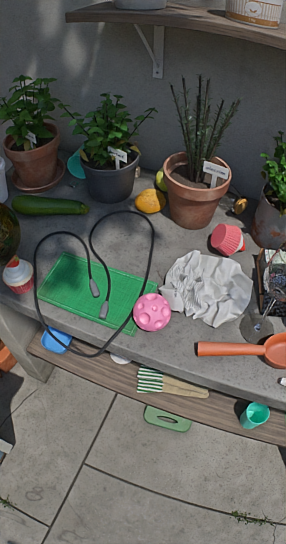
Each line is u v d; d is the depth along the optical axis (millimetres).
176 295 646
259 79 636
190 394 1051
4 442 1106
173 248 769
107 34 677
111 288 697
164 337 636
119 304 674
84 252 760
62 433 1281
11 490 1103
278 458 1198
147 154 922
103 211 841
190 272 703
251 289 681
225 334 639
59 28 695
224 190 705
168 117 807
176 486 1149
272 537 973
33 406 1347
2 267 732
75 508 1081
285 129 701
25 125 753
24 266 667
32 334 1176
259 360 604
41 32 717
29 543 960
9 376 1426
